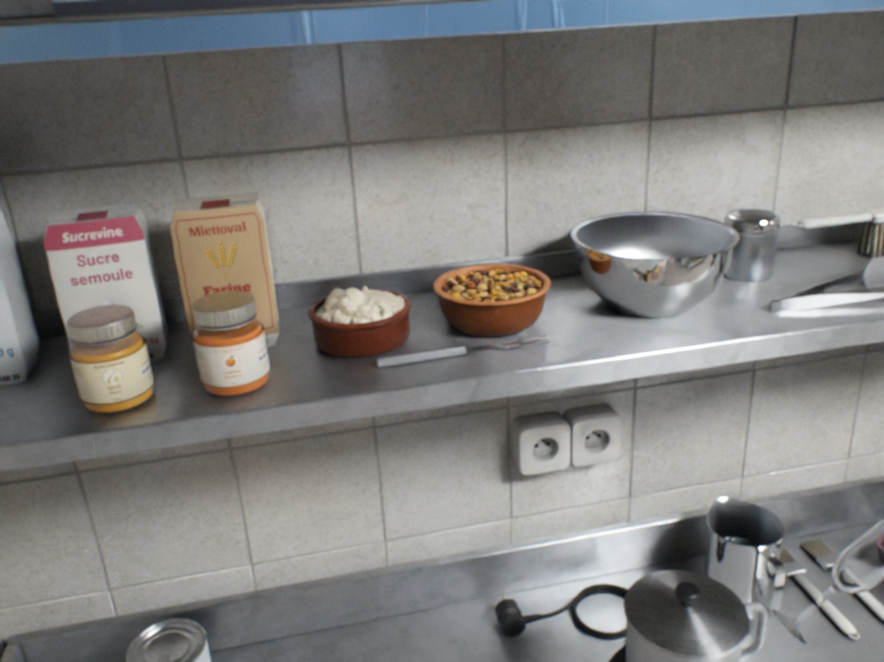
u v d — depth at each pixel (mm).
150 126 950
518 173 1072
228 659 1194
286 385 856
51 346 982
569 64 1032
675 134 1100
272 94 966
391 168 1032
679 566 1336
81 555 1143
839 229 1202
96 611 1183
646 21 749
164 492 1134
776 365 1289
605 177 1102
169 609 1175
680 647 886
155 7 776
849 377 1330
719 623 911
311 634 1233
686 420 1289
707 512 1328
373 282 1072
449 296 928
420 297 1078
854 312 966
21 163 934
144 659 1049
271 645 1216
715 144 1119
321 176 1016
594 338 931
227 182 994
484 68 1010
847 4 786
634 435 1278
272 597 1196
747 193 1159
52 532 1119
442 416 1189
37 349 923
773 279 1081
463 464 1227
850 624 1188
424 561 1247
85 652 1160
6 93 904
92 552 1145
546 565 1289
